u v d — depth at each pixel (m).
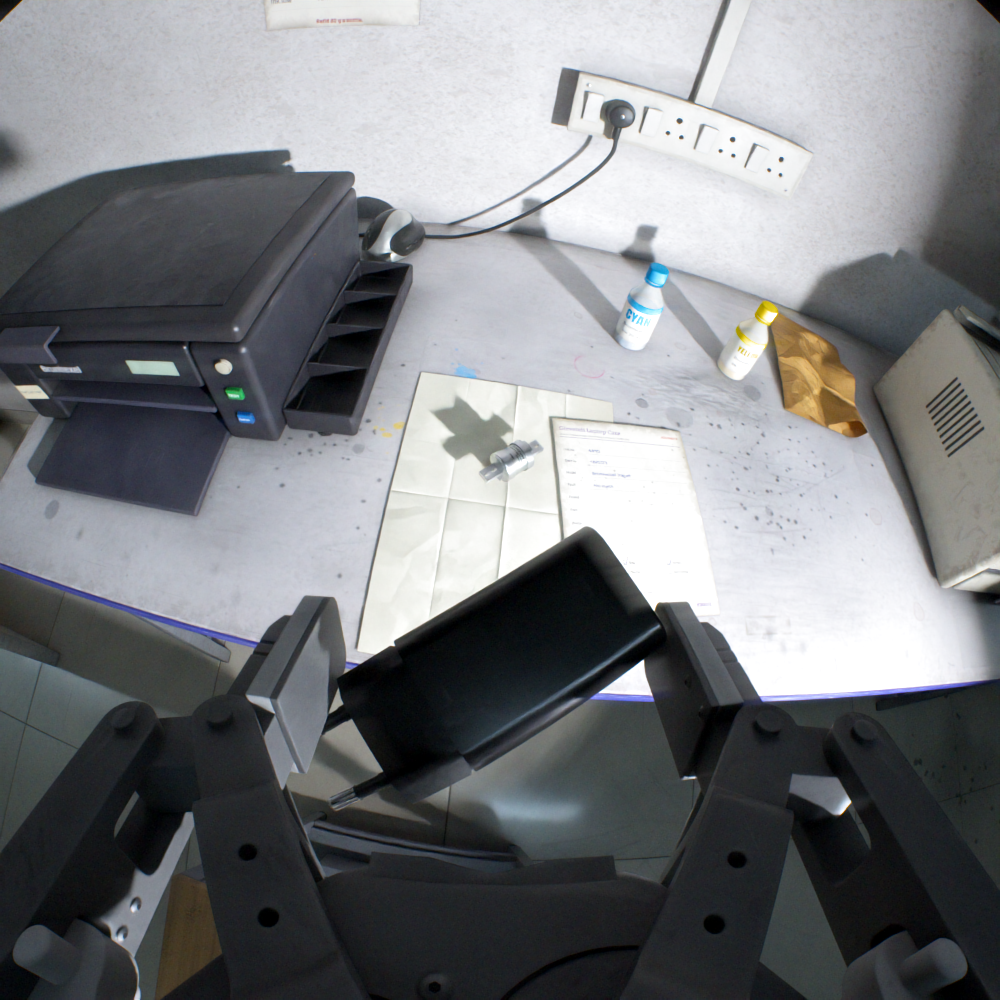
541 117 0.496
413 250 0.603
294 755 0.079
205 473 0.403
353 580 0.389
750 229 0.592
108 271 0.327
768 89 0.396
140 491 0.384
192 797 0.063
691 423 0.520
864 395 0.622
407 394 0.487
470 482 0.445
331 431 0.445
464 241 0.642
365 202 0.631
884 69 0.321
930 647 0.421
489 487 0.445
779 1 0.297
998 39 0.238
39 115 0.399
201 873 0.345
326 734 0.978
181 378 0.352
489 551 0.416
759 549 0.453
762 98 0.409
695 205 0.579
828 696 0.397
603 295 0.615
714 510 0.468
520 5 0.359
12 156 0.444
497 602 0.098
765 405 0.559
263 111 0.477
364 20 0.375
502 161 0.563
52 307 0.300
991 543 0.378
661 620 0.104
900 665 0.406
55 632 0.943
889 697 1.156
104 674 0.929
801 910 0.836
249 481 0.419
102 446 0.400
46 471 0.376
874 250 0.553
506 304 0.577
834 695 0.393
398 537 0.411
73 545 0.358
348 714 0.101
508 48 0.411
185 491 0.391
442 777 0.095
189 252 0.344
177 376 0.350
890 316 0.651
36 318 0.293
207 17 0.342
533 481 0.454
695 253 0.655
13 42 0.298
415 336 0.530
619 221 0.630
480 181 0.595
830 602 0.434
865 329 0.694
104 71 0.371
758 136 0.436
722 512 0.468
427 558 0.406
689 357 0.578
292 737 0.077
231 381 0.355
